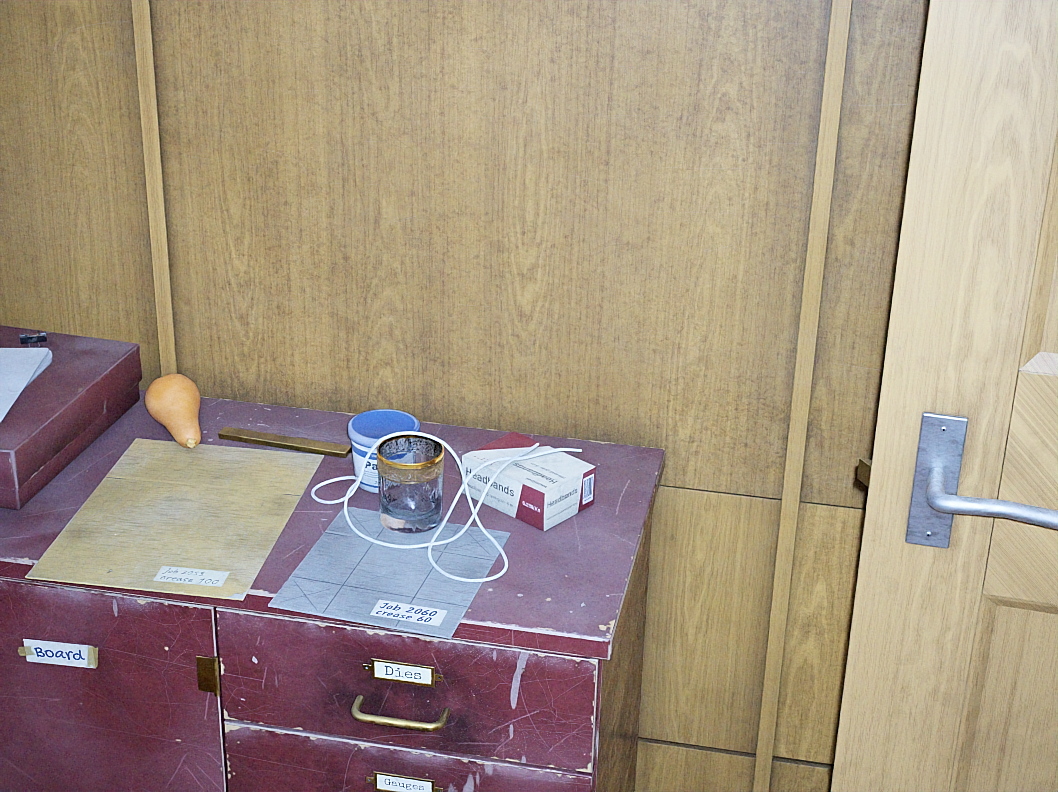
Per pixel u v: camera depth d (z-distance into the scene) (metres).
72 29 2.034
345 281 2.103
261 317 2.149
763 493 2.108
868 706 1.644
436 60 1.957
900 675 1.620
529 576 1.808
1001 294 1.438
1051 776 1.637
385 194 2.042
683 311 2.027
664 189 1.966
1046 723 1.614
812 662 2.199
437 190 2.025
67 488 1.961
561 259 2.030
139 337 2.199
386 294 2.099
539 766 1.803
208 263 2.131
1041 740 1.623
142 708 1.876
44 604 1.842
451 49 1.947
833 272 1.968
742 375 2.046
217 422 2.124
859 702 1.645
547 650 1.724
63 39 2.042
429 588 1.779
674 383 2.069
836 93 1.867
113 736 1.903
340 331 2.134
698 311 2.023
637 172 1.964
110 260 2.159
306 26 1.972
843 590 2.145
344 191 2.051
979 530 1.535
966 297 1.447
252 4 1.974
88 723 1.902
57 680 1.885
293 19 1.971
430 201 2.033
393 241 2.066
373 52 1.968
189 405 2.068
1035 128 1.372
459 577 1.793
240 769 1.885
